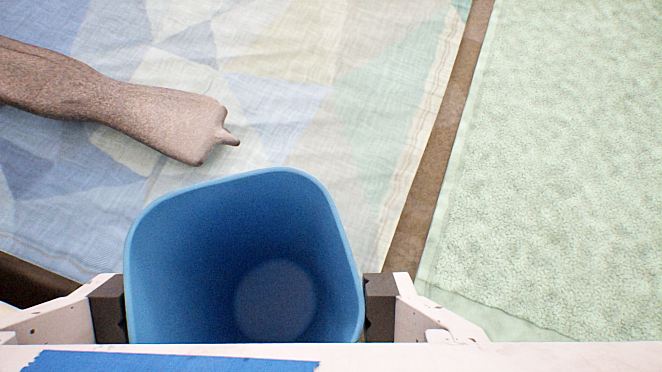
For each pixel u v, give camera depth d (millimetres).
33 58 210
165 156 221
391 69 261
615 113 258
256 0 278
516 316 196
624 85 269
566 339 194
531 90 260
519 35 281
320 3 282
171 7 268
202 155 206
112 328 99
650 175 239
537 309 199
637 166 241
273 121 236
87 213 203
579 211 225
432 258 205
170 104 212
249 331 183
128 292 96
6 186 206
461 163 232
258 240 166
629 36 290
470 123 244
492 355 61
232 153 225
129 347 64
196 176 217
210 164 221
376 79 257
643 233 222
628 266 213
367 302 98
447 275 202
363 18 279
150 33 257
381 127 241
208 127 210
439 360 60
